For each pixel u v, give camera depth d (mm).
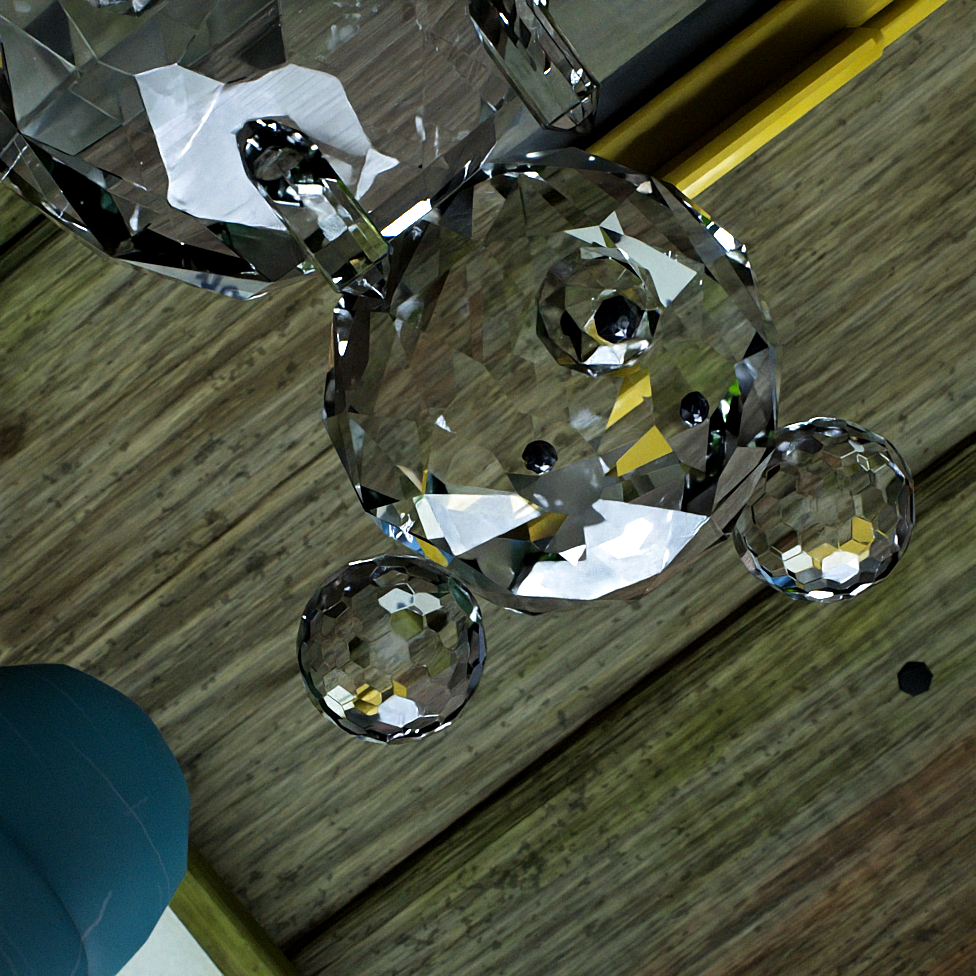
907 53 572
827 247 582
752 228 580
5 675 116
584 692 607
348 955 609
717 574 602
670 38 404
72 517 583
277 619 595
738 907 616
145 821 115
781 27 302
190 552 588
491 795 612
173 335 574
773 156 575
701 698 600
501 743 609
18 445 578
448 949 611
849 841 613
